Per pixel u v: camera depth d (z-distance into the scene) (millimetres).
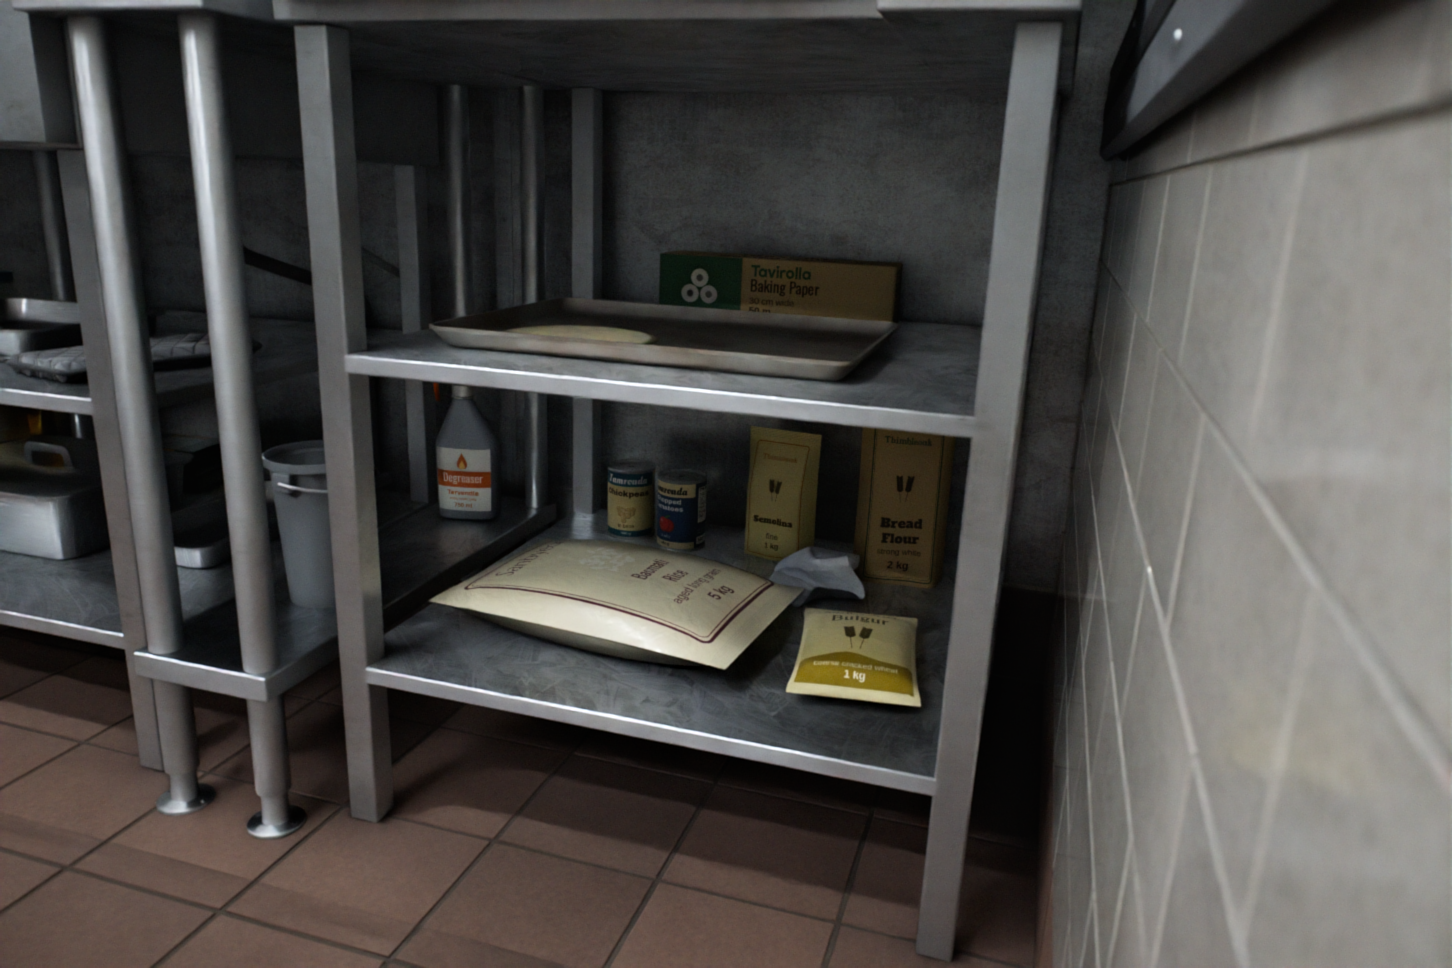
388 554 1480
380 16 926
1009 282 837
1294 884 224
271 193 1793
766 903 1092
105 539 1508
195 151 969
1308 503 249
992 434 872
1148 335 675
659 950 1018
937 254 1489
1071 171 1409
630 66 1217
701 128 1543
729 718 1065
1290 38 338
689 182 1569
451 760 1333
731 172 1547
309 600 1287
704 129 1542
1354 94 253
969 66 1084
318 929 1027
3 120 1030
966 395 962
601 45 1037
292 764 1309
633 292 1642
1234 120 431
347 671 1150
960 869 987
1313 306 267
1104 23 1352
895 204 1488
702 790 1290
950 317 1506
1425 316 188
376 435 1828
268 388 1901
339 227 1010
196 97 954
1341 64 269
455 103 1576
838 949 1029
